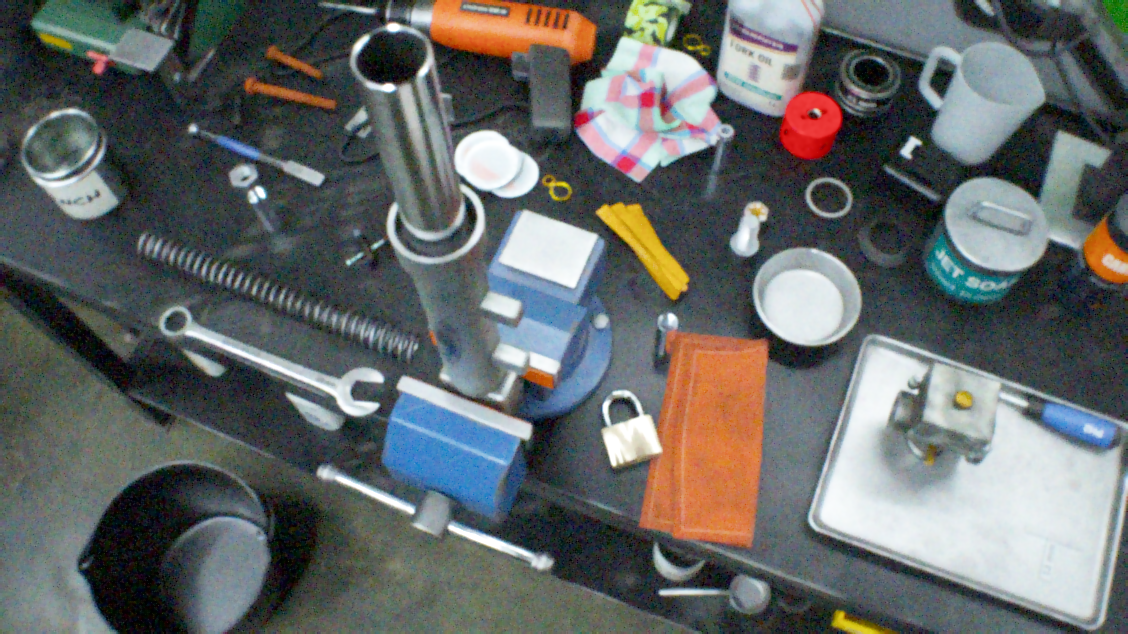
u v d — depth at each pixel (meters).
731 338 1.016
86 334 1.593
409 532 1.839
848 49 1.183
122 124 1.156
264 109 1.159
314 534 1.839
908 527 0.922
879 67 1.096
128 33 1.065
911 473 0.946
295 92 1.153
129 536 1.708
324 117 1.151
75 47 1.178
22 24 1.236
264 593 1.619
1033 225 0.966
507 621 1.764
